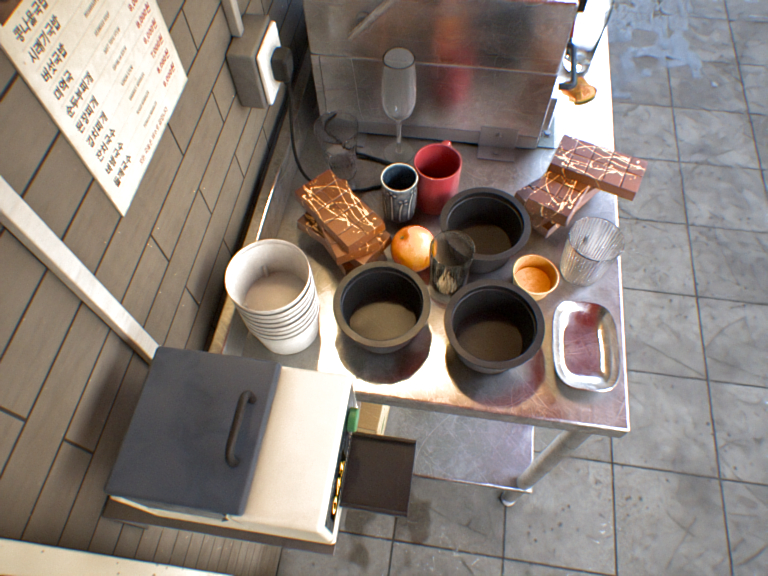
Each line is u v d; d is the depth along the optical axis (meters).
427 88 0.983
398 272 0.878
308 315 0.801
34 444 0.493
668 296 1.874
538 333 0.814
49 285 0.487
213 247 0.826
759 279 1.897
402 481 0.593
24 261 0.455
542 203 0.918
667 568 1.485
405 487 0.590
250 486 0.499
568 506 1.565
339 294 0.853
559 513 1.557
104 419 0.597
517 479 1.364
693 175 2.118
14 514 0.479
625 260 1.945
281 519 0.495
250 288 0.832
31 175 0.451
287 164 1.002
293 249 0.787
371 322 0.905
